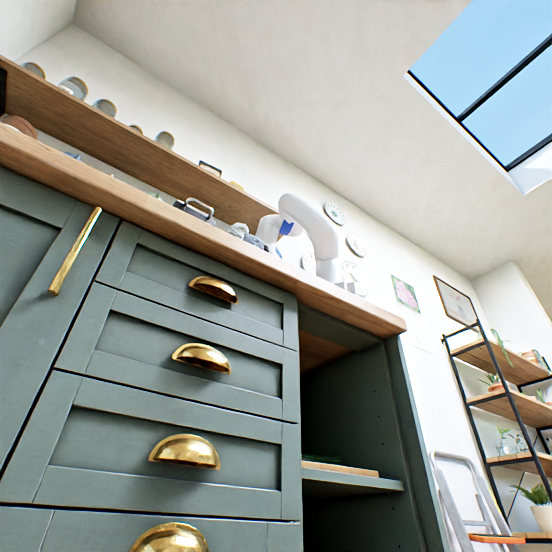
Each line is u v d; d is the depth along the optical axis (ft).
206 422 1.621
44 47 5.160
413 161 7.971
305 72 6.499
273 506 1.594
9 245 1.534
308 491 2.381
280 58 6.316
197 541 1.292
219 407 1.727
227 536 1.412
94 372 1.446
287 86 6.709
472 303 10.244
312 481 1.968
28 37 4.744
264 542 1.485
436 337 7.801
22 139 1.668
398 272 8.420
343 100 6.902
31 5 4.454
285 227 3.836
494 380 7.371
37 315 1.429
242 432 1.703
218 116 7.213
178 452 1.402
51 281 1.537
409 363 6.549
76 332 1.487
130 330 1.665
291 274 2.383
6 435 1.171
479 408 7.091
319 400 3.347
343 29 5.934
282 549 1.513
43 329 1.415
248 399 1.824
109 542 1.183
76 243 1.557
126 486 1.299
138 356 1.621
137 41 6.129
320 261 3.418
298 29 5.947
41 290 1.491
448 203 8.925
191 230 2.040
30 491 1.133
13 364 1.290
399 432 2.494
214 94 6.853
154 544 1.206
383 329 2.921
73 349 1.443
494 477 6.219
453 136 7.456
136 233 1.962
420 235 9.869
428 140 7.545
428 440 5.651
